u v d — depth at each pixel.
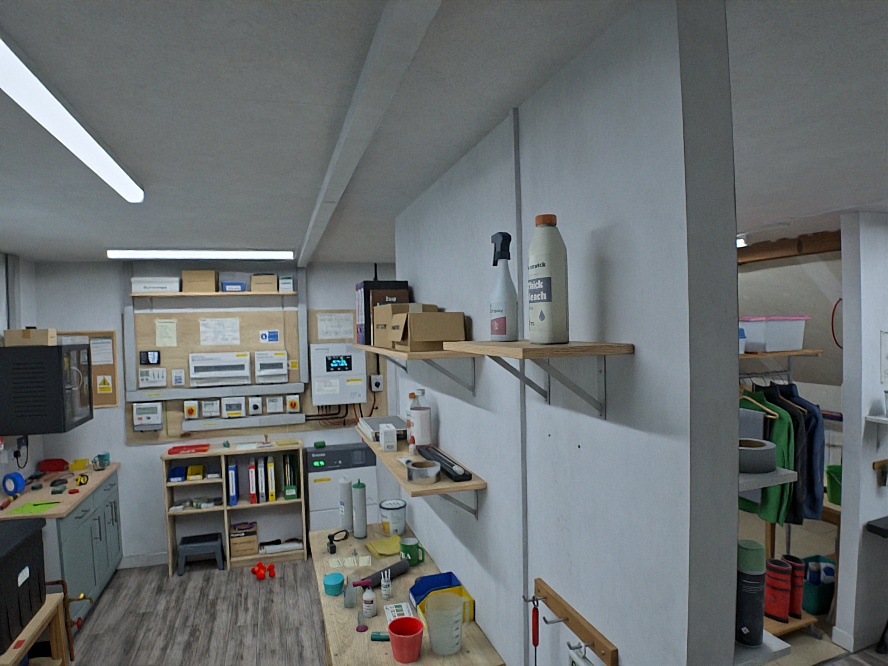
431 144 1.591
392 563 2.179
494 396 1.532
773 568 2.856
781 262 3.821
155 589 3.649
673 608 0.840
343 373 4.309
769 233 3.372
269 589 3.667
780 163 1.818
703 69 0.806
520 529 1.355
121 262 3.958
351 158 1.547
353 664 1.506
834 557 3.469
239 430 4.226
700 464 0.810
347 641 1.624
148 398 3.952
